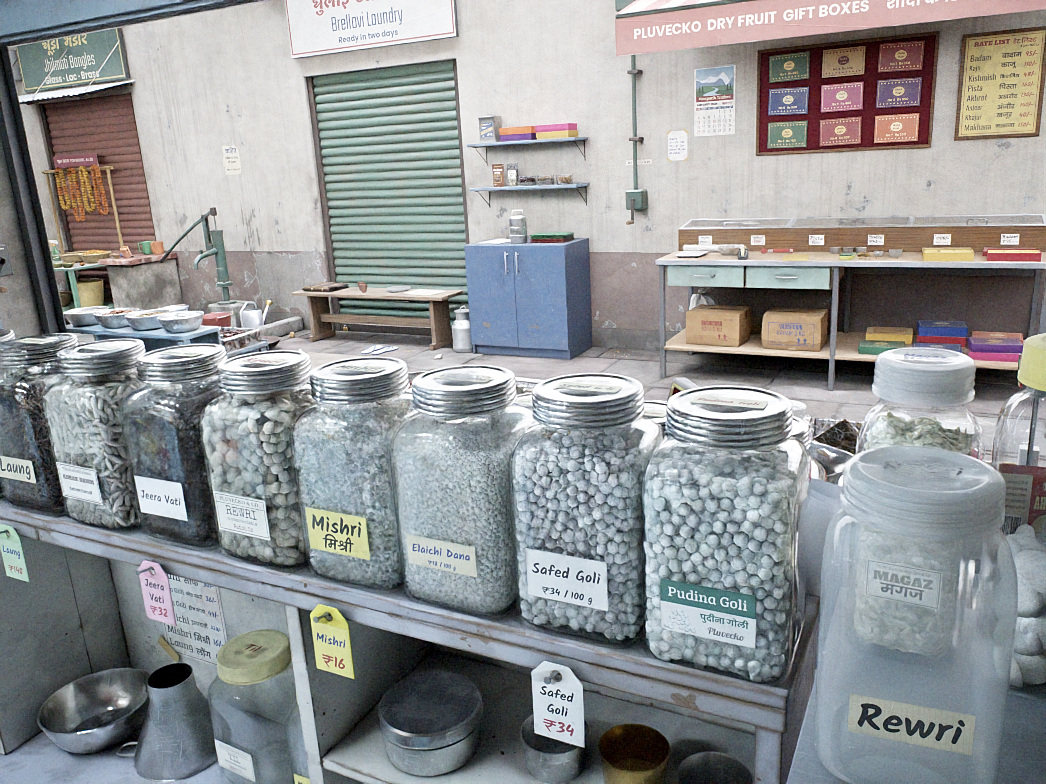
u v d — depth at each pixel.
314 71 7.084
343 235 7.492
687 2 4.642
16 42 3.590
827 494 0.703
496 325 6.381
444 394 0.640
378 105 6.951
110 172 8.666
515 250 6.134
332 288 7.171
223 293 7.767
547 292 6.105
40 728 1.149
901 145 5.195
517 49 6.201
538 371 5.945
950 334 5.076
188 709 1.063
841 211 5.472
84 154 8.590
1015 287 5.132
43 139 8.924
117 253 8.938
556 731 0.632
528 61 6.187
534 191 6.445
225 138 7.738
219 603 1.128
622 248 6.238
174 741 1.048
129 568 1.206
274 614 1.083
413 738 0.751
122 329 4.011
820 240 5.267
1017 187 4.989
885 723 0.389
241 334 4.092
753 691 0.557
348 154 7.228
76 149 8.804
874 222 5.349
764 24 4.406
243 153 7.687
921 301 5.396
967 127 5.016
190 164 8.028
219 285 7.703
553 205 6.403
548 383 0.649
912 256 4.864
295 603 0.748
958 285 5.273
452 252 7.012
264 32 7.216
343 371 0.721
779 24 4.373
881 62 5.119
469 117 6.531
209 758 1.065
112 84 7.951
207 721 1.079
